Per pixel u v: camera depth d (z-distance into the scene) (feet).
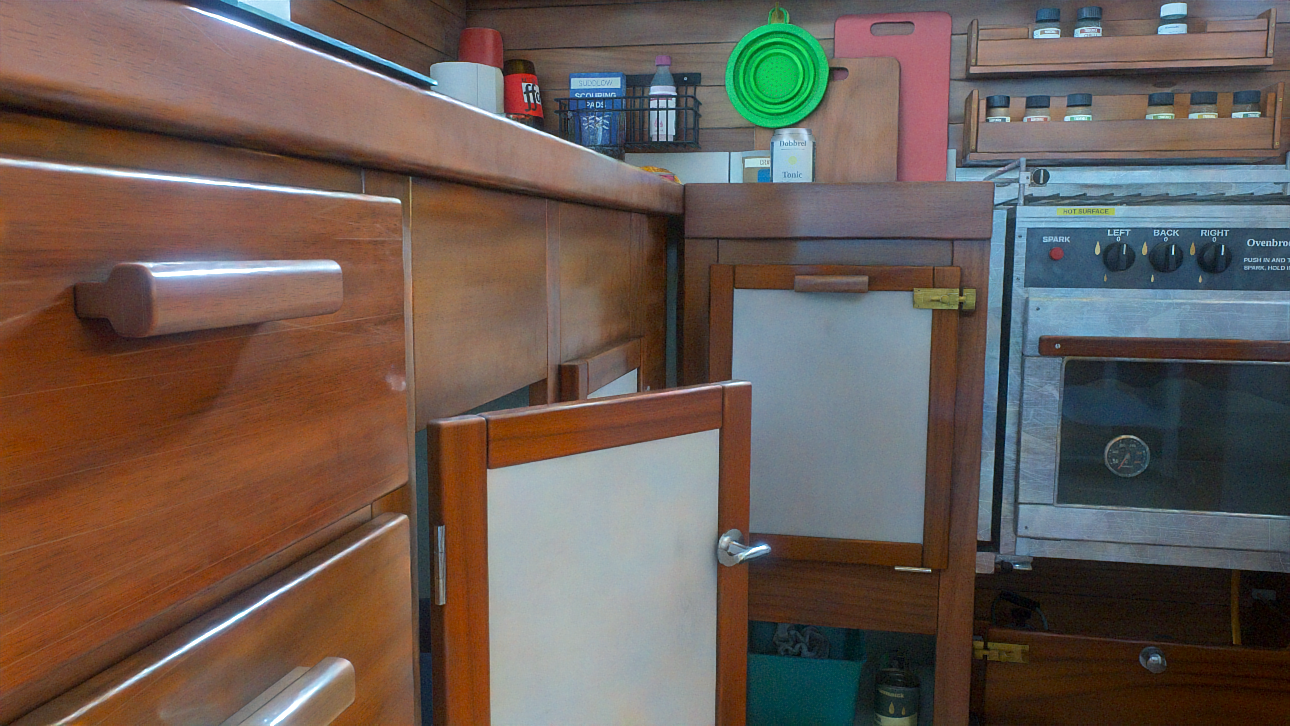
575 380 3.078
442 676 2.106
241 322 1.212
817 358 4.724
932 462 4.656
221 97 1.275
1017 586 6.522
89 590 1.103
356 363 1.686
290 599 1.506
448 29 6.540
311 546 1.689
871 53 6.280
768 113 6.319
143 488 1.183
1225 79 5.934
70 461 1.071
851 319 4.671
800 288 4.586
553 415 2.238
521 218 2.708
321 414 1.579
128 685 1.174
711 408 2.604
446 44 6.515
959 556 4.747
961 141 6.274
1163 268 4.454
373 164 1.777
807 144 4.812
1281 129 5.906
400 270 1.840
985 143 5.867
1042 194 6.201
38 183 1.018
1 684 0.991
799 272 4.678
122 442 1.147
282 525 1.478
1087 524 4.613
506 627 2.220
